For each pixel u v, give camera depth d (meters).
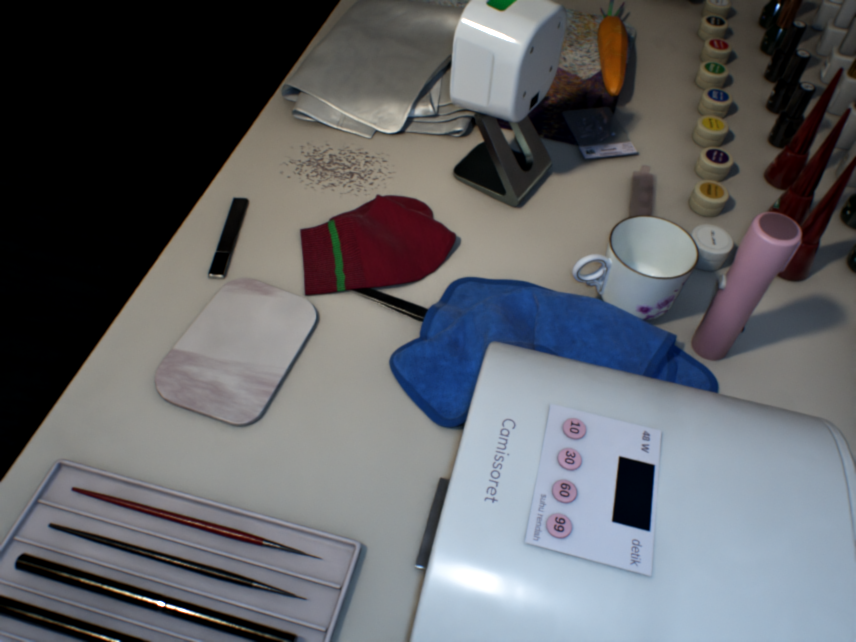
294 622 0.392
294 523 0.425
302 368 0.504
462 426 0.480
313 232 0.580
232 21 2.224
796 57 0.680
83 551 0.413
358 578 0.414
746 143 0.691
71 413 0.473
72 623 0.379
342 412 0.483
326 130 0.674
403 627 0.398
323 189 0.622
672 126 0.703
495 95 0.539
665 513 0.340
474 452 0.356
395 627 0.398
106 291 1.522
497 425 0.367
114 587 0.391
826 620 0.313
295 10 2.283
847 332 0.547
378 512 0.439
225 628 0.382
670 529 0.336
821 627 0.312
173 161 1.796
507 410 0.373
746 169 0.666
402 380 0.496
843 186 0.515
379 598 0.407
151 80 2.009
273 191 0.618
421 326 0.519
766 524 0.339
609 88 0.698
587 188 0.638
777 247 0.430
